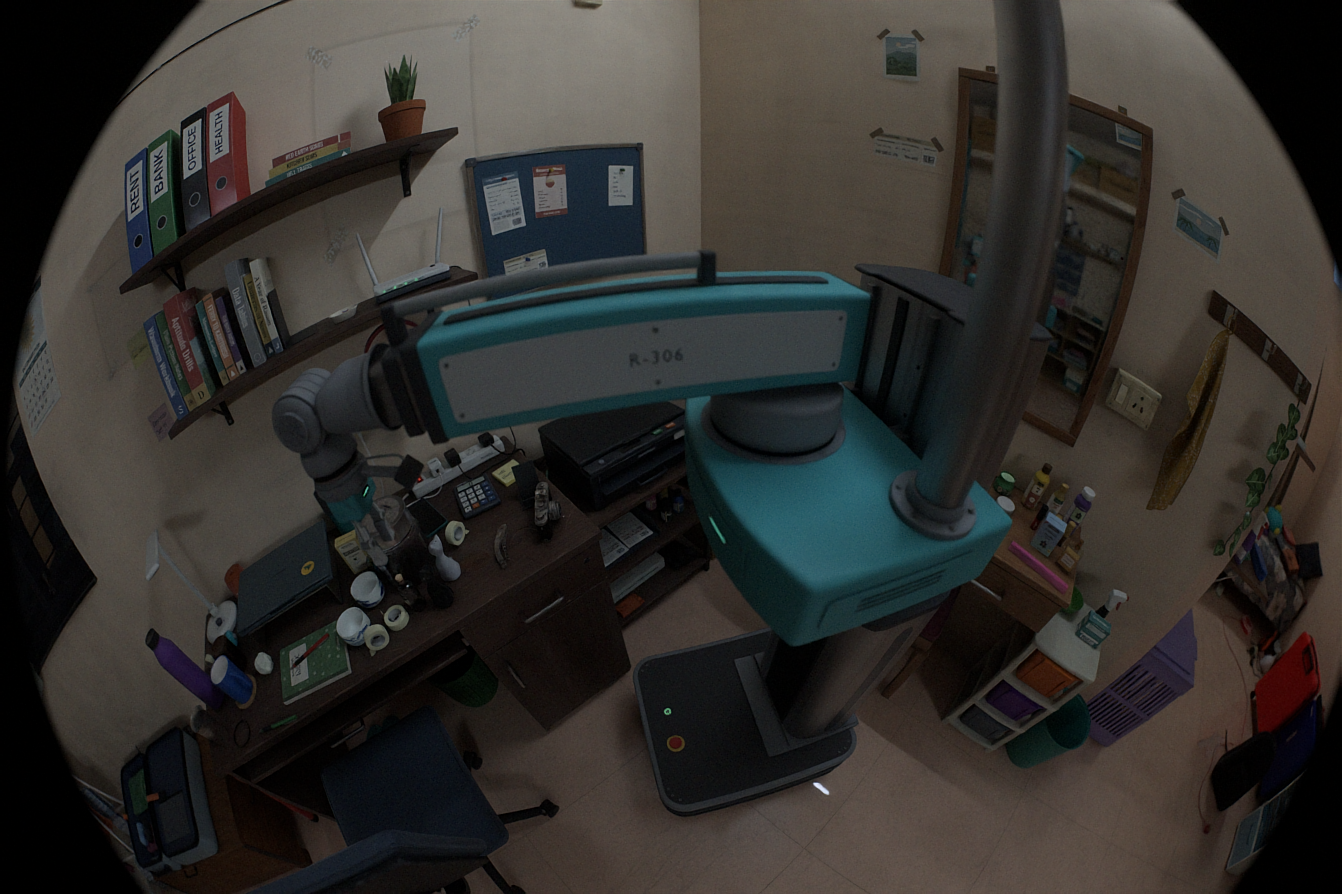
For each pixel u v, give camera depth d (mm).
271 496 764
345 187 590
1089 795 785
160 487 462
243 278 448
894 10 508
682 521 1528
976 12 372
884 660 693
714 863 919
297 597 655
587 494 1182
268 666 570
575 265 311
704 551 1729
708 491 406
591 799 1077
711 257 327
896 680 1230
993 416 264
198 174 215
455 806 676
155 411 406
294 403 270
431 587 741
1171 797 535
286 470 780
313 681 583
